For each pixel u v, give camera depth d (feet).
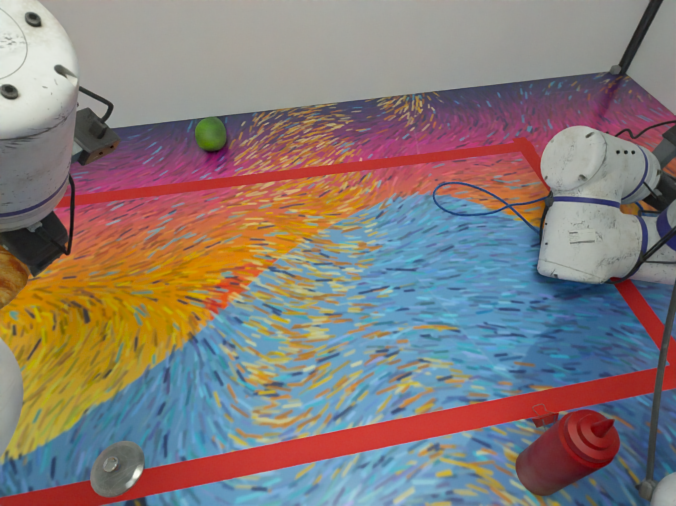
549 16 3.371
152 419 1.977
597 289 2.378
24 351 2.212
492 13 3.275
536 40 3.509
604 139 2.011
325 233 2.687
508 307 2.316
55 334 2.271
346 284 2.436
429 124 3.403
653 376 2.054
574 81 3.765
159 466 1.848
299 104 3.588
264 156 3.191
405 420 1.949
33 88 0.721
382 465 1.832
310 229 2.712
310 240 2.653
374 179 3.000
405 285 2.423
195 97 3.386
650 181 2.187
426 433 1.911
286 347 2.194
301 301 2.370
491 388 2.035
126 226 2.763
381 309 2.326
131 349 2.206
